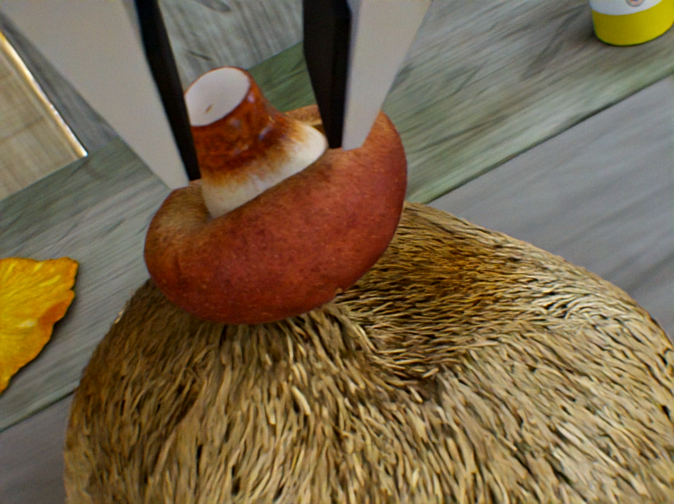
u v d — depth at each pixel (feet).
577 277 0.467
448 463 0.388
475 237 0.505
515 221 0.748
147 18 0.286
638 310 0.457
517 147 0.828
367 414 0.410
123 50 0.260
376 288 0.488
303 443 0.414
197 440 0.460
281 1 1.153
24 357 0.860
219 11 1.133
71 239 1.012
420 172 0.849
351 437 0.405
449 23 1.043
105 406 0.519
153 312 0.556
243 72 0.439
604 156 0.765
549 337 0.422
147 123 0.311
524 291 0.460
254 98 0.424
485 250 0.492
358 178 0.404
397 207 0.427
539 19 0.971
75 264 0.950
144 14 0.287
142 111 0.301
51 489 0.726
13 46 1.074
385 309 0.477
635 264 0.662
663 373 0.427
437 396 0.413
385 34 0.293
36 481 0.740
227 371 0.471
